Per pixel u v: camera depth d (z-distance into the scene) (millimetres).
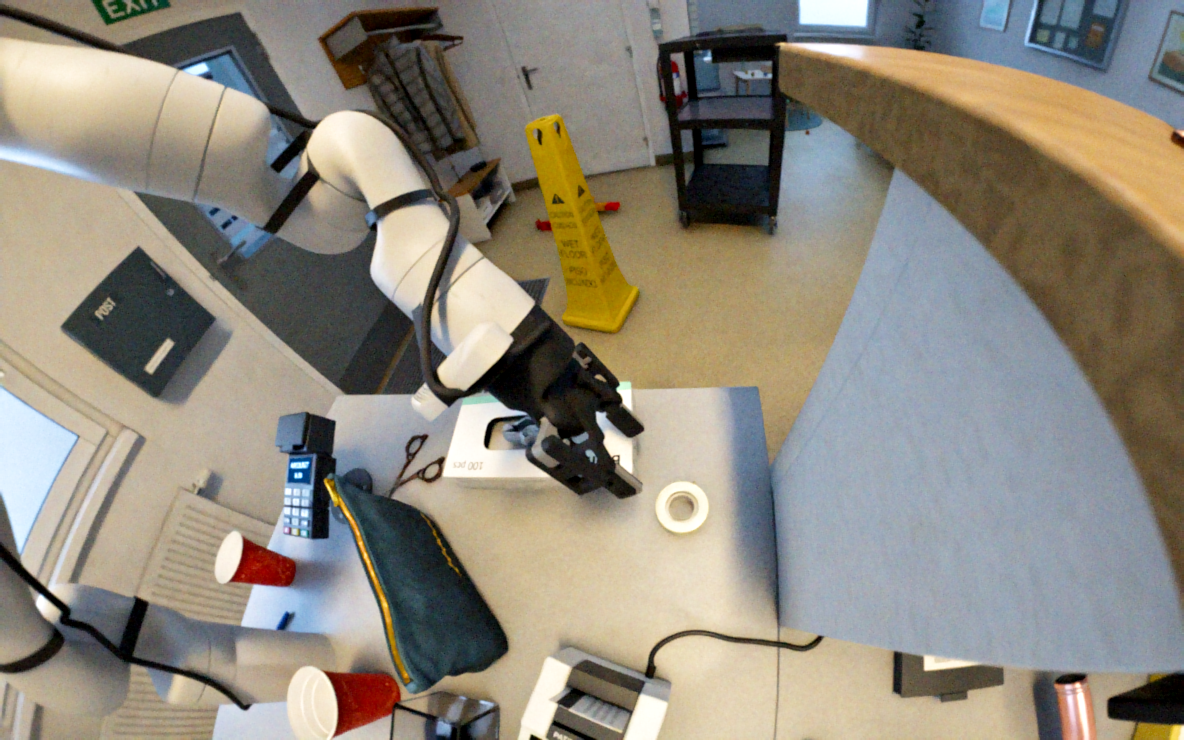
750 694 220
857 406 152
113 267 530
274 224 152
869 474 136
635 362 1425
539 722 194
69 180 332
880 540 119
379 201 169
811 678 212
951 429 81
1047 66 977
